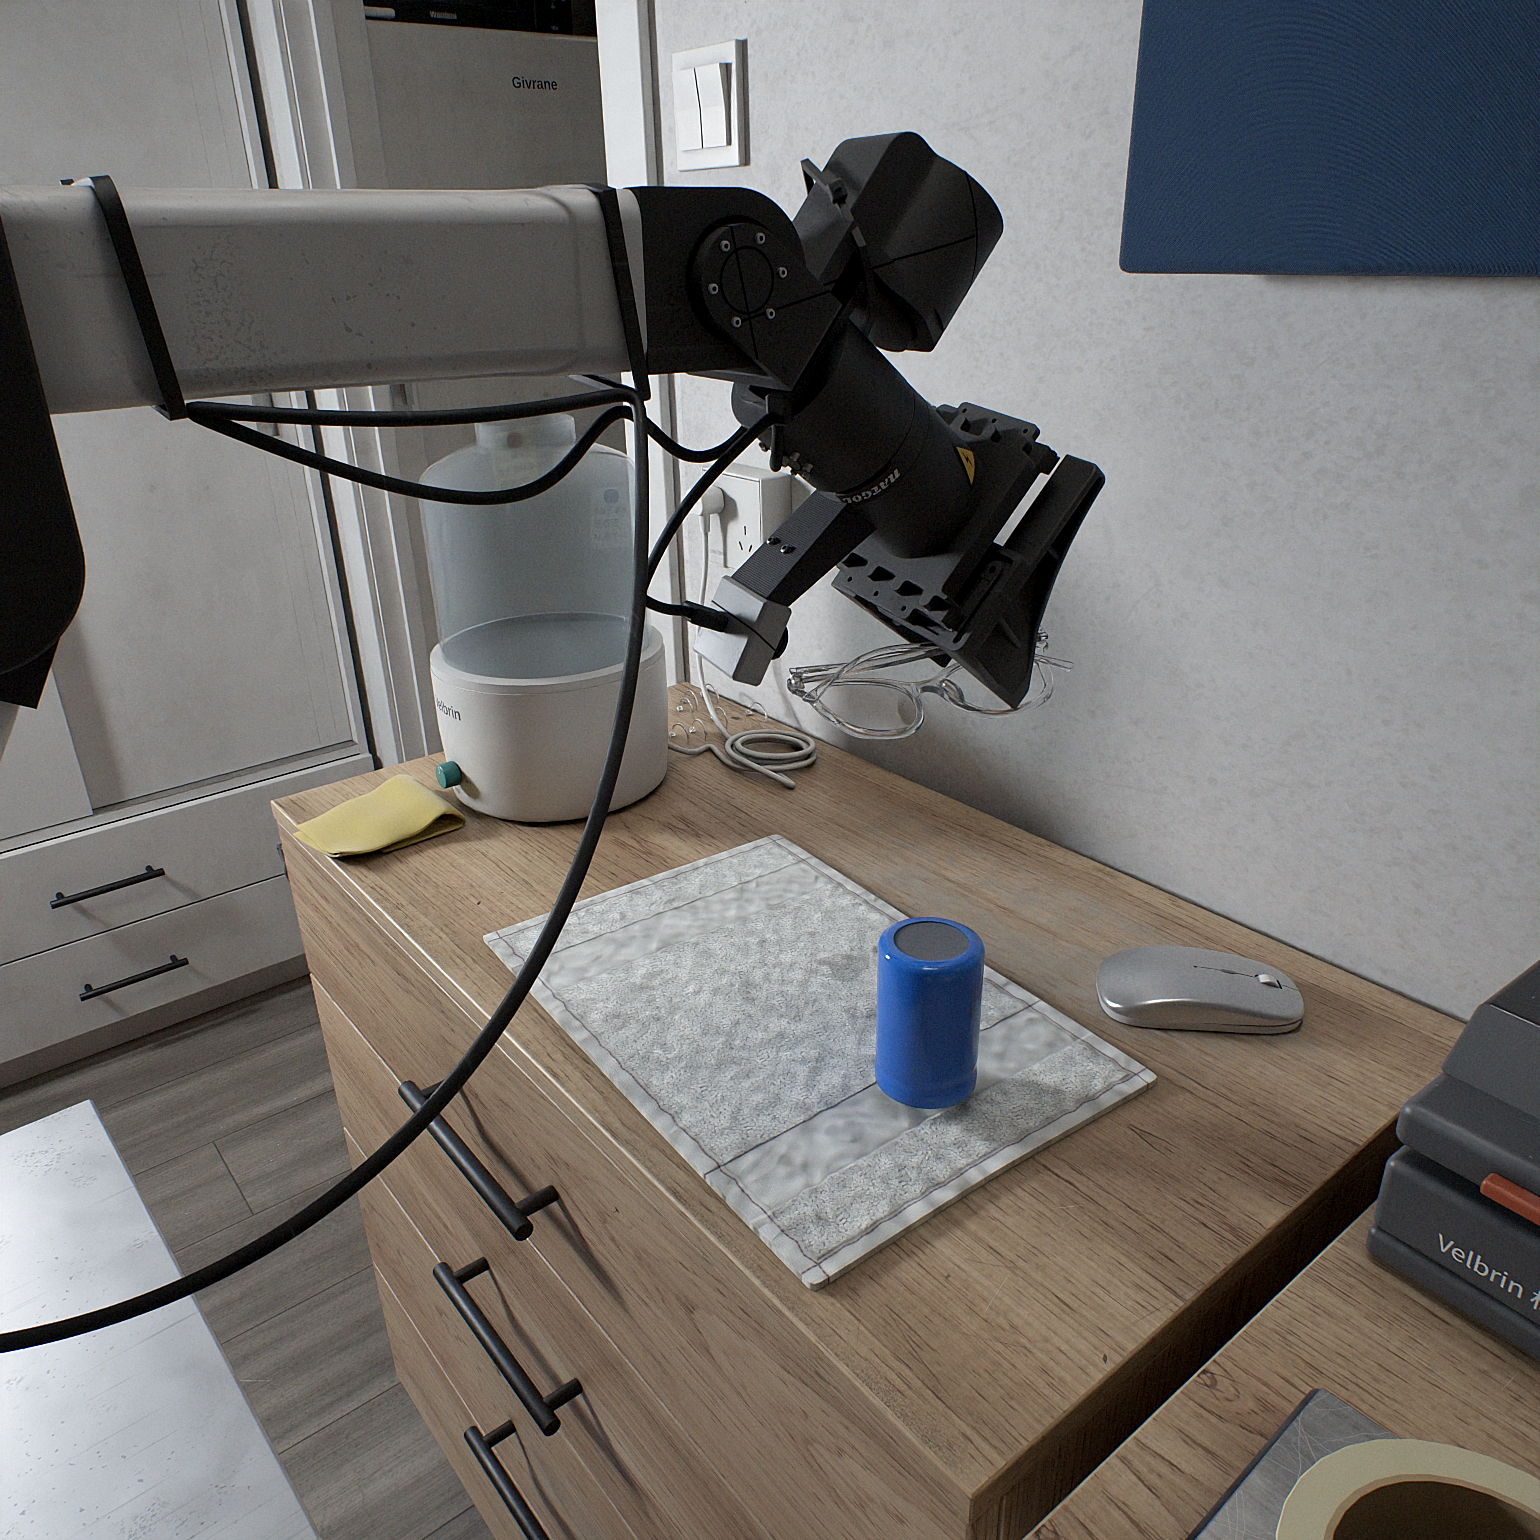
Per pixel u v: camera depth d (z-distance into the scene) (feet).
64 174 5.175
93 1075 6.314
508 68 5.964
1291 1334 1.580
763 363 1.361
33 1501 1.436
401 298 1.182
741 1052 2.131
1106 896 2.613
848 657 3.328
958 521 1.671
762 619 1.604
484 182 6.066
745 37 2.973
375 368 1.194
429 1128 2.423
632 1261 2.041
